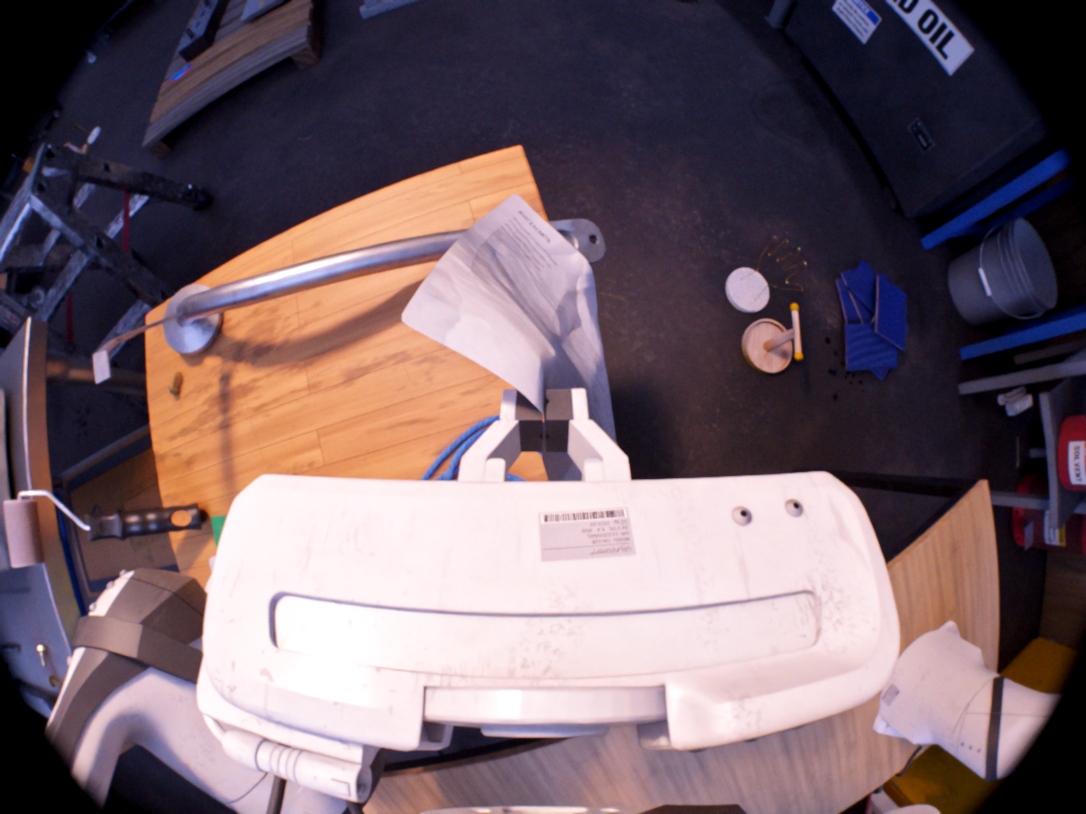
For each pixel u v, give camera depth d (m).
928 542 0.385
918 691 0.316
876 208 1.033
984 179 0.661
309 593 0.095
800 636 0.087
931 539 0.385
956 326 0.993
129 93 1.303
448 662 0.088
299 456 0.426
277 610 0.093
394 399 0.425
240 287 0.339
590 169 1.079
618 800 0.383
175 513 0.431
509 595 0.097
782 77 1.081
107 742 0.074
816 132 1.060
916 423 0.985
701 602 0.094
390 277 0.434
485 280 0.209
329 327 0.434
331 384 0.430
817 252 1.033
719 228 1.051
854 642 0.078
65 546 0.884
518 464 0.415
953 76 0.505
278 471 0.427
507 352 0.150
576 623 0.094
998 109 0.426
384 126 1.125
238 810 0.115
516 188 0.435
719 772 0.379
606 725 0.084
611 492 0.116
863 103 0.898
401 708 0.077
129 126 1.259
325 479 0.119
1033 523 0.809
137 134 1.241
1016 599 0.896
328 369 0.431
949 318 0.997
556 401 0.152
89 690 0.081
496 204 0.435
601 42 1.116
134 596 0.125
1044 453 0.852
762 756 0.378
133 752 1.021
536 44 1.126
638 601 0.095
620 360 1.039
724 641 0.089
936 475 0.969
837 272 1.027
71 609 0.275
